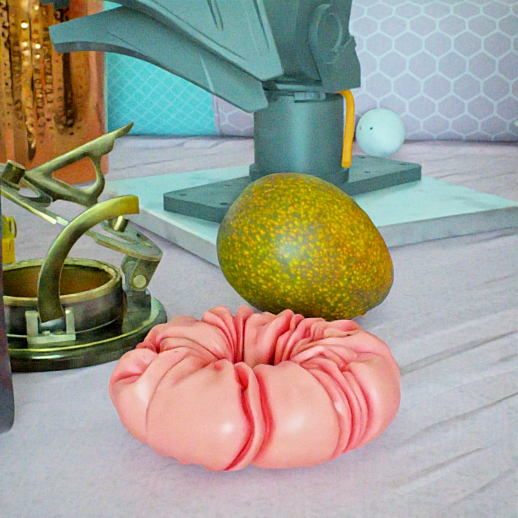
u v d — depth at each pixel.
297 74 0.789
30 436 0.487
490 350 0.573
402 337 0.598
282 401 0.435
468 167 1.022
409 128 1.119
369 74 1.095
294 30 0.766
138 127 1.165
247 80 0.656
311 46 0.779
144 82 1.129
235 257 0.588
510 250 0.758
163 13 0.578
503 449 0.470
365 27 1.101
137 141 1.150
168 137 1.188
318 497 0.433
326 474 0.451
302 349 0.476
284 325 0.506
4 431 0.479
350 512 0.420
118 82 1.133
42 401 0.523
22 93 0.939
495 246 0.768
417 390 0.526
